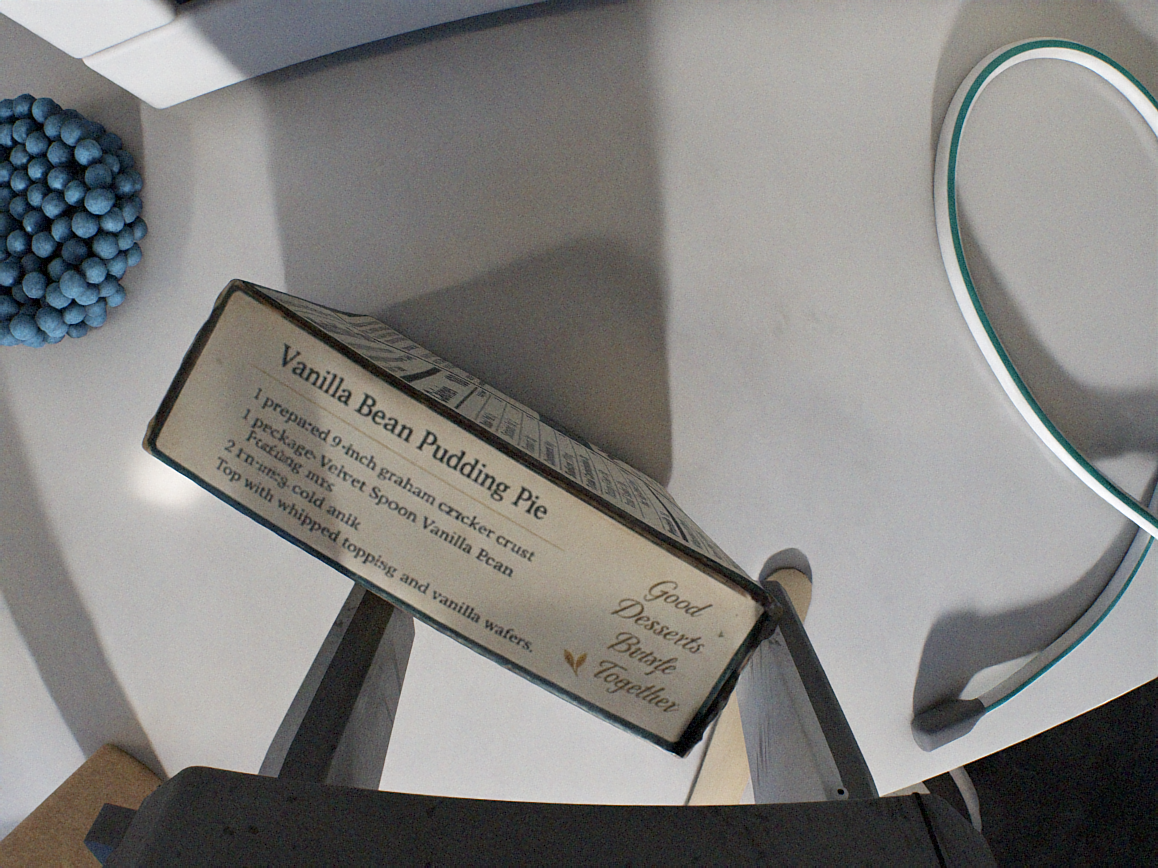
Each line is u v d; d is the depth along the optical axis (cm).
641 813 6.7
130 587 19.1
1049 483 20.2
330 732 8.8
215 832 6.1
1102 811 125.8
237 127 17.6
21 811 20.0
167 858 5.7
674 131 18.2
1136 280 19.5
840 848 6.3
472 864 6.1
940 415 19.7
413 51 17.6
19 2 9.8
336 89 17.6
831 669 20.6
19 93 16.9
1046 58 18.4
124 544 18.9
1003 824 123.8
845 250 18.9
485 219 18.3
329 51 16.0
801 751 9.1
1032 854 125.8
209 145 17.6
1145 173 19.0
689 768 20.8
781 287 18.9
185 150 17.6
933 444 19.8
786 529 19.9
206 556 19.1
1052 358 19.6
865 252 18.9
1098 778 124.2
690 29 17.9
